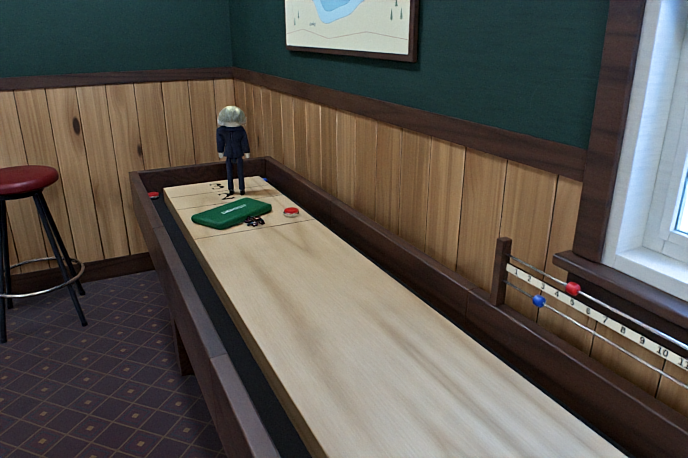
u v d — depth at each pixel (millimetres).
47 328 2522
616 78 861
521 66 1065
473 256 1306
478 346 1051
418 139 1441
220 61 2937
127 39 2692
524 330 1045
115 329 2519
